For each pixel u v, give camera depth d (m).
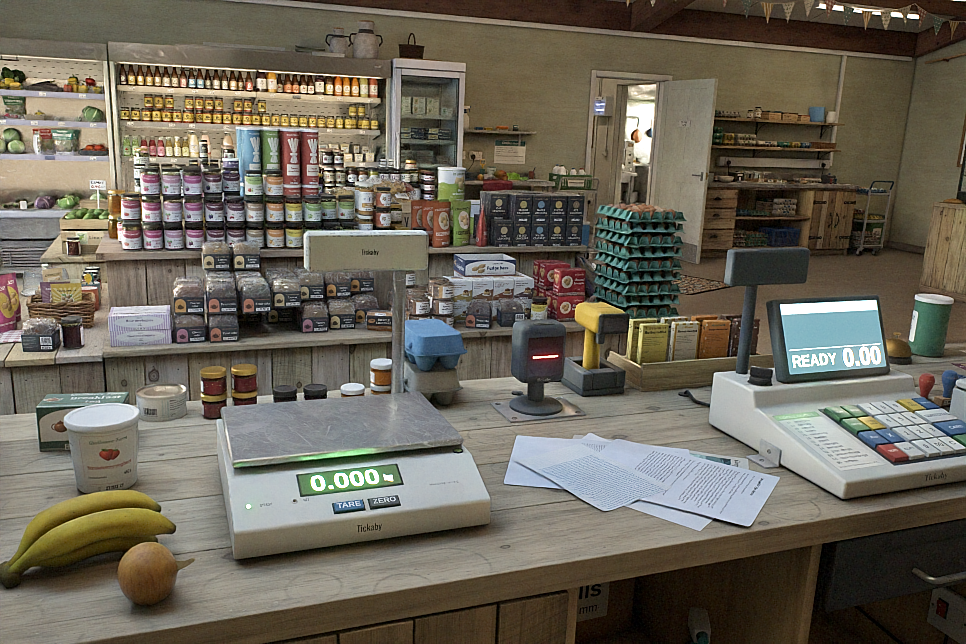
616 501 1.211
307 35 8.297
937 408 1.481
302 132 3.617
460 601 0.996
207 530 1.081
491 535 1.098
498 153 9.309
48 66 7.395
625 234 3.549
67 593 0.927
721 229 9.940
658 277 3.612
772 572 1.304
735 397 1.464
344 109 8.402
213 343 2.986
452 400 1.604
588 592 1.620
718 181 10.102
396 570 1.003
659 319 3.654
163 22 7.814
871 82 10.930
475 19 8.823
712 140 10.051
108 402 1.322
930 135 10.961
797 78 10.501
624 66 9.610
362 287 3.439
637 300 3.635
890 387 1.527
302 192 3.681
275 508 1.026
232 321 3.003
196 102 7.650
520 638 1.041
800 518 1.184
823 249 10.617
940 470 1.301
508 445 1.412
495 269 3.547
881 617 1.703
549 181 9.098
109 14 7.641
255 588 0.952
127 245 3.192
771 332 1.486
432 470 1.127
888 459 1.306
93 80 7.404
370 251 1.289
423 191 5.886
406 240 1.306
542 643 1.055
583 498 1.214
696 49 9.892
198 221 3.264
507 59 9.091
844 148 11.028
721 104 10.194
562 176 9.167
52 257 4.672
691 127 9.409
